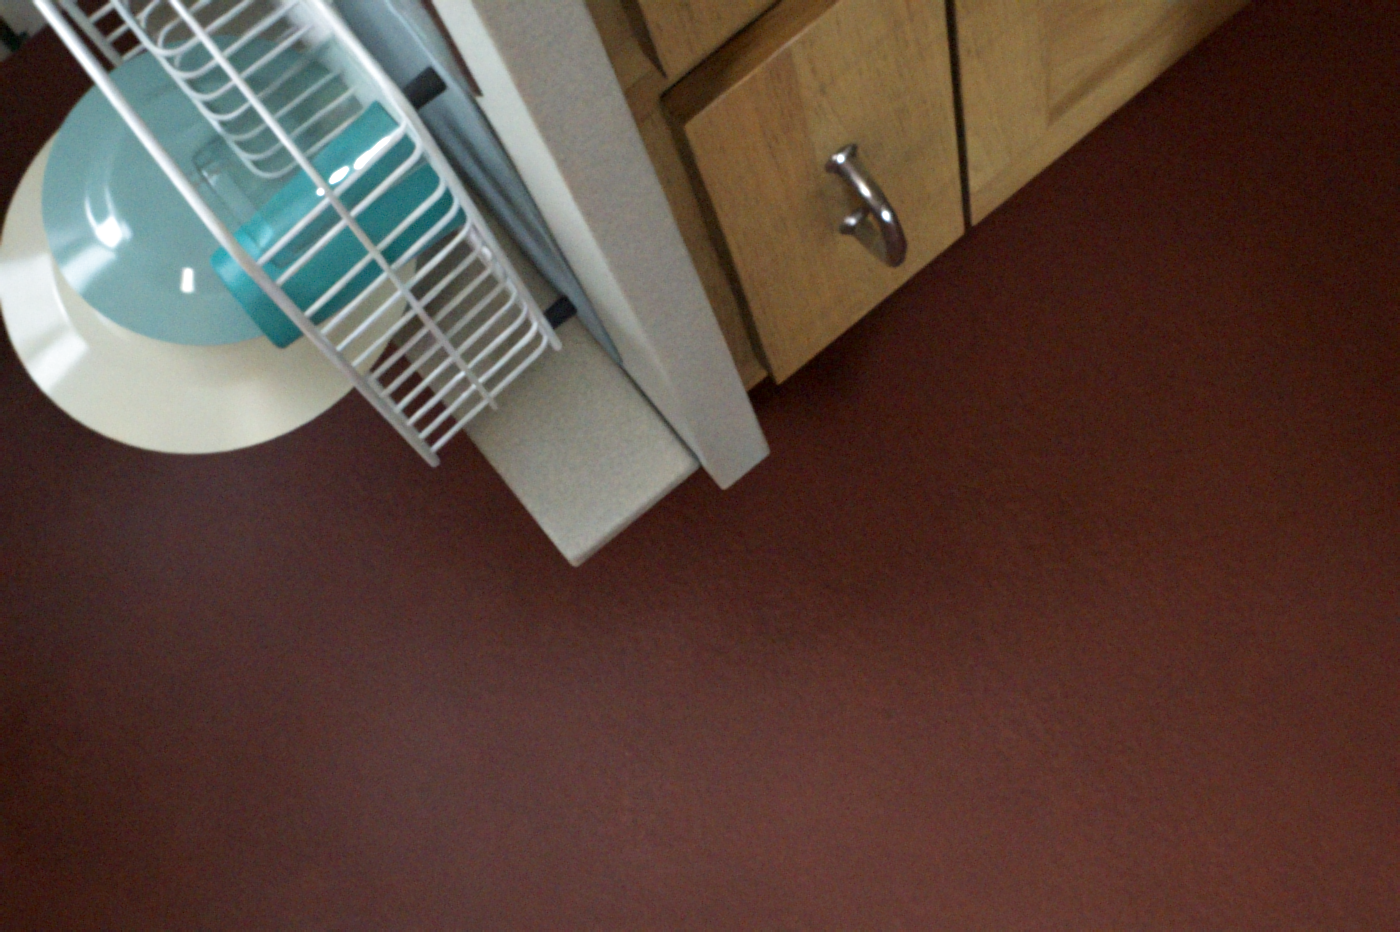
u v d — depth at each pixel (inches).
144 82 58.48
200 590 68.37
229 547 68.54
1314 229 66.61
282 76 58.64
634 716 66.02
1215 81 67.90
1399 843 62.73
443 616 67.31
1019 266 67.44
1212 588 64.81
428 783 66.33
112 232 56.81
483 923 65.30
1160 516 65.41
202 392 58.61
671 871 64.97
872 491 66.56
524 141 41.80
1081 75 57.82
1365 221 66.48
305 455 68.85
